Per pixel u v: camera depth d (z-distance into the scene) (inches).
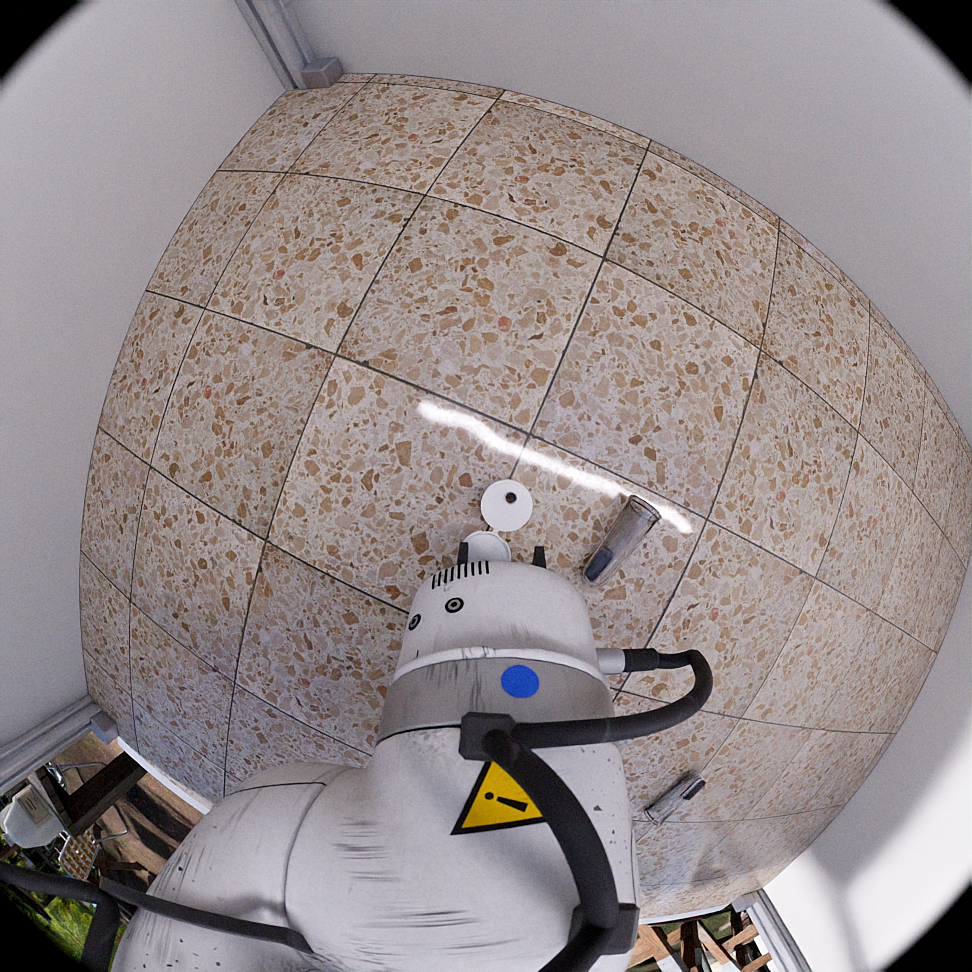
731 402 8.70
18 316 4.02
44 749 5.11
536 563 6.72
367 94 8.30
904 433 8.57
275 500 8.98
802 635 8.98
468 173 8.49
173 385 8.88
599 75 6.44
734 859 9.60
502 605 5.00
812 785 9.34
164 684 9.39
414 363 8.78
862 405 8.58
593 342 8.69
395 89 8.28
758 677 9.06
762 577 8.90
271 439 8.91
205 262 8.68
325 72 7.42
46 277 4.47
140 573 9.19
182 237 8.63
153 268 8.57
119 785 22.20
